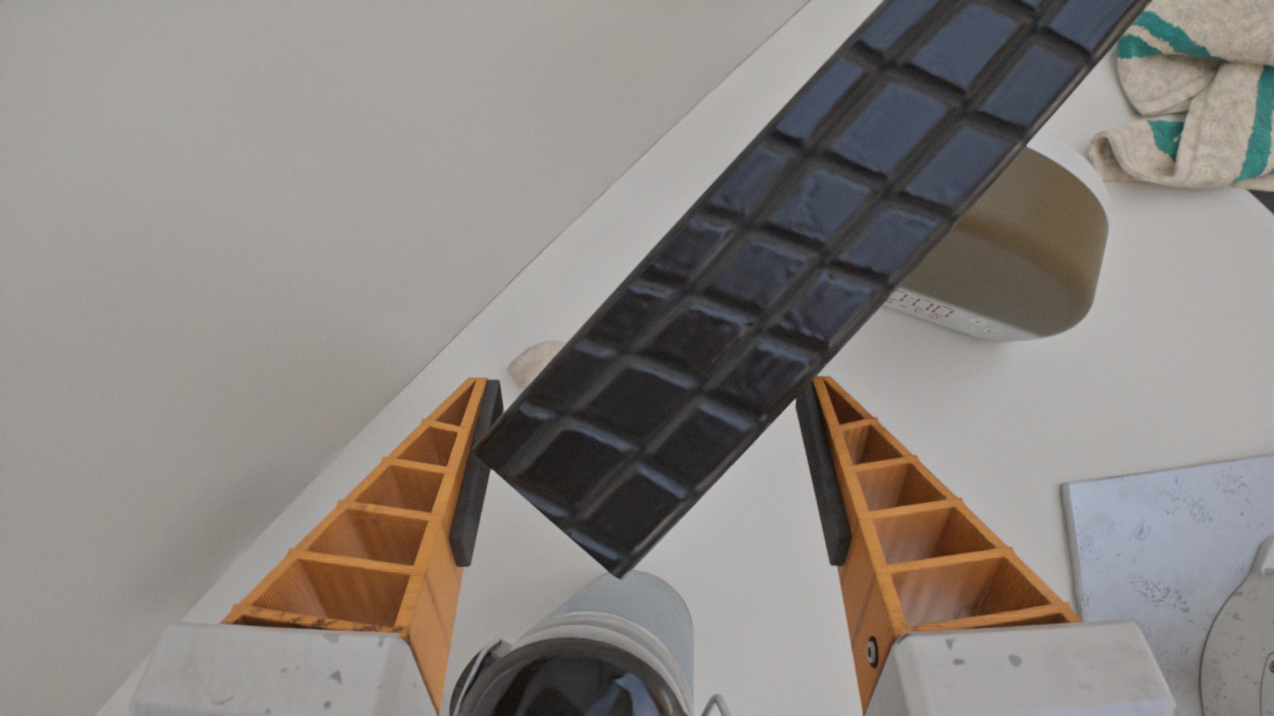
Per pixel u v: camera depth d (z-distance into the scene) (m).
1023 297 0.405
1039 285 0.383
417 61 0.295
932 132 0.094
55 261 0.224
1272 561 0.444
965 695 0.069
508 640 0.489
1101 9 0.092
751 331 0.097
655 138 0.539
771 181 0.095
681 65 0.480
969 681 0.070
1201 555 0.458
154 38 0.197
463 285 0.480
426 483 0.103
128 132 0.214
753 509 0.494
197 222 0.265
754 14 0.504
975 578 0.088
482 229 0.445
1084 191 0.365
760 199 0.095
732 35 0.503
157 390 0.315
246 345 0.345
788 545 0.489
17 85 0.173
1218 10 0.491
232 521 0.464
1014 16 0.092
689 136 0.542
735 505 0.495
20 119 0.181
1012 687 0.069
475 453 0.099
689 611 0.485
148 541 0.397
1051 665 0.071
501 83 0.350
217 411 0.365
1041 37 0.092
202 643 0.073
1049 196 0.356
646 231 0.532
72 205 0.215
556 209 0.502
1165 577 0.458
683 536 0.494
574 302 0.526
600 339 0.097
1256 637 0.413
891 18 0.093
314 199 0.309
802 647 0.477
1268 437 0.477
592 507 0.100
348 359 0.434
